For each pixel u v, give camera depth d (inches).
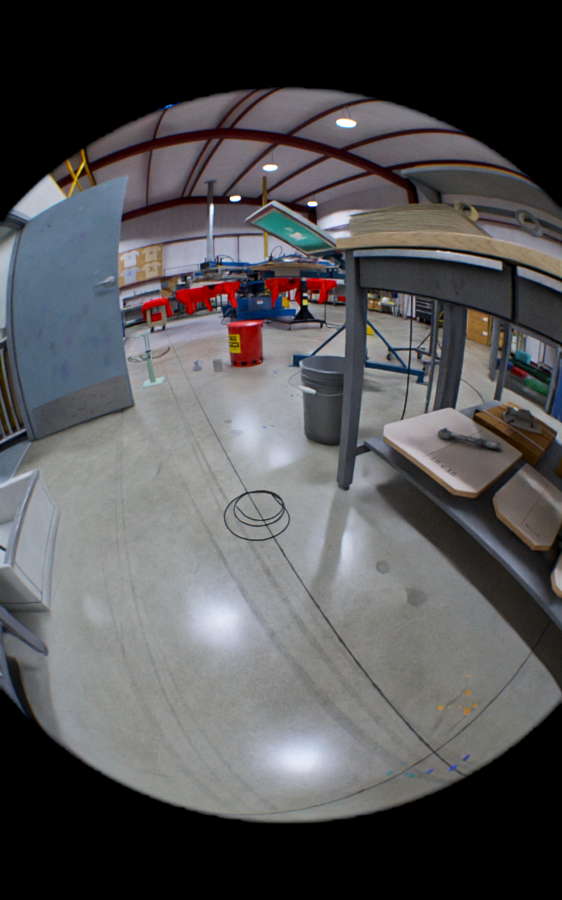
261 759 11.59
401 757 9.68
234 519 38.99
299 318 166.38
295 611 27.15
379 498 41.63
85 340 57.83
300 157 157.08
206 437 58.01
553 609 13.06
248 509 40.65
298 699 18.18
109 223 41.12
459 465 28.86
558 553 18.48
